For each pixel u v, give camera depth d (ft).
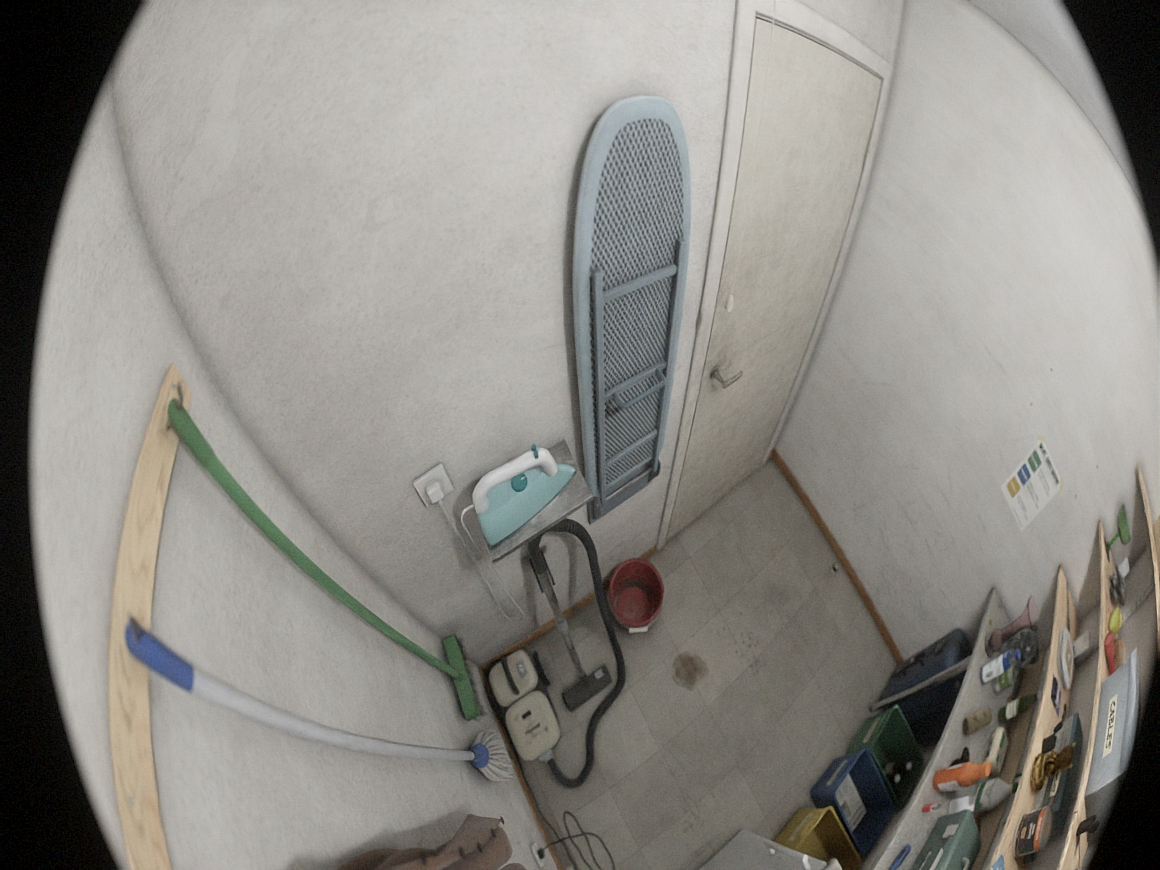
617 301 2.520
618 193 1.982
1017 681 2.144
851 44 1.904
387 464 2.342
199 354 1.003
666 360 3.187
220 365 1.143
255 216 0.956
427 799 2.108
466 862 1.380
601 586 4.615
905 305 3.702
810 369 5.937
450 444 2.608
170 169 0.426
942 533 3.929
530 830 3.992
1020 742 1.489
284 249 1.160
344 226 1.328
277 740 0.958
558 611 4.450
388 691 2.354
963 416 3.205
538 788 4.851
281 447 1.688
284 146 0.893
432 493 2.625
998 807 1.272
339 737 1.279
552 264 2.215
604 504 4.087
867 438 5.119
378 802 1.522
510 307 2.235
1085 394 1.062
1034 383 1.917
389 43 0.944
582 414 3.090
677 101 1.876
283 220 1.081
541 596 5.194
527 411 2.881
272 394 1.486
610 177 1.887
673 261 2.563
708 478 6.130
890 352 4.210
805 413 6.404
